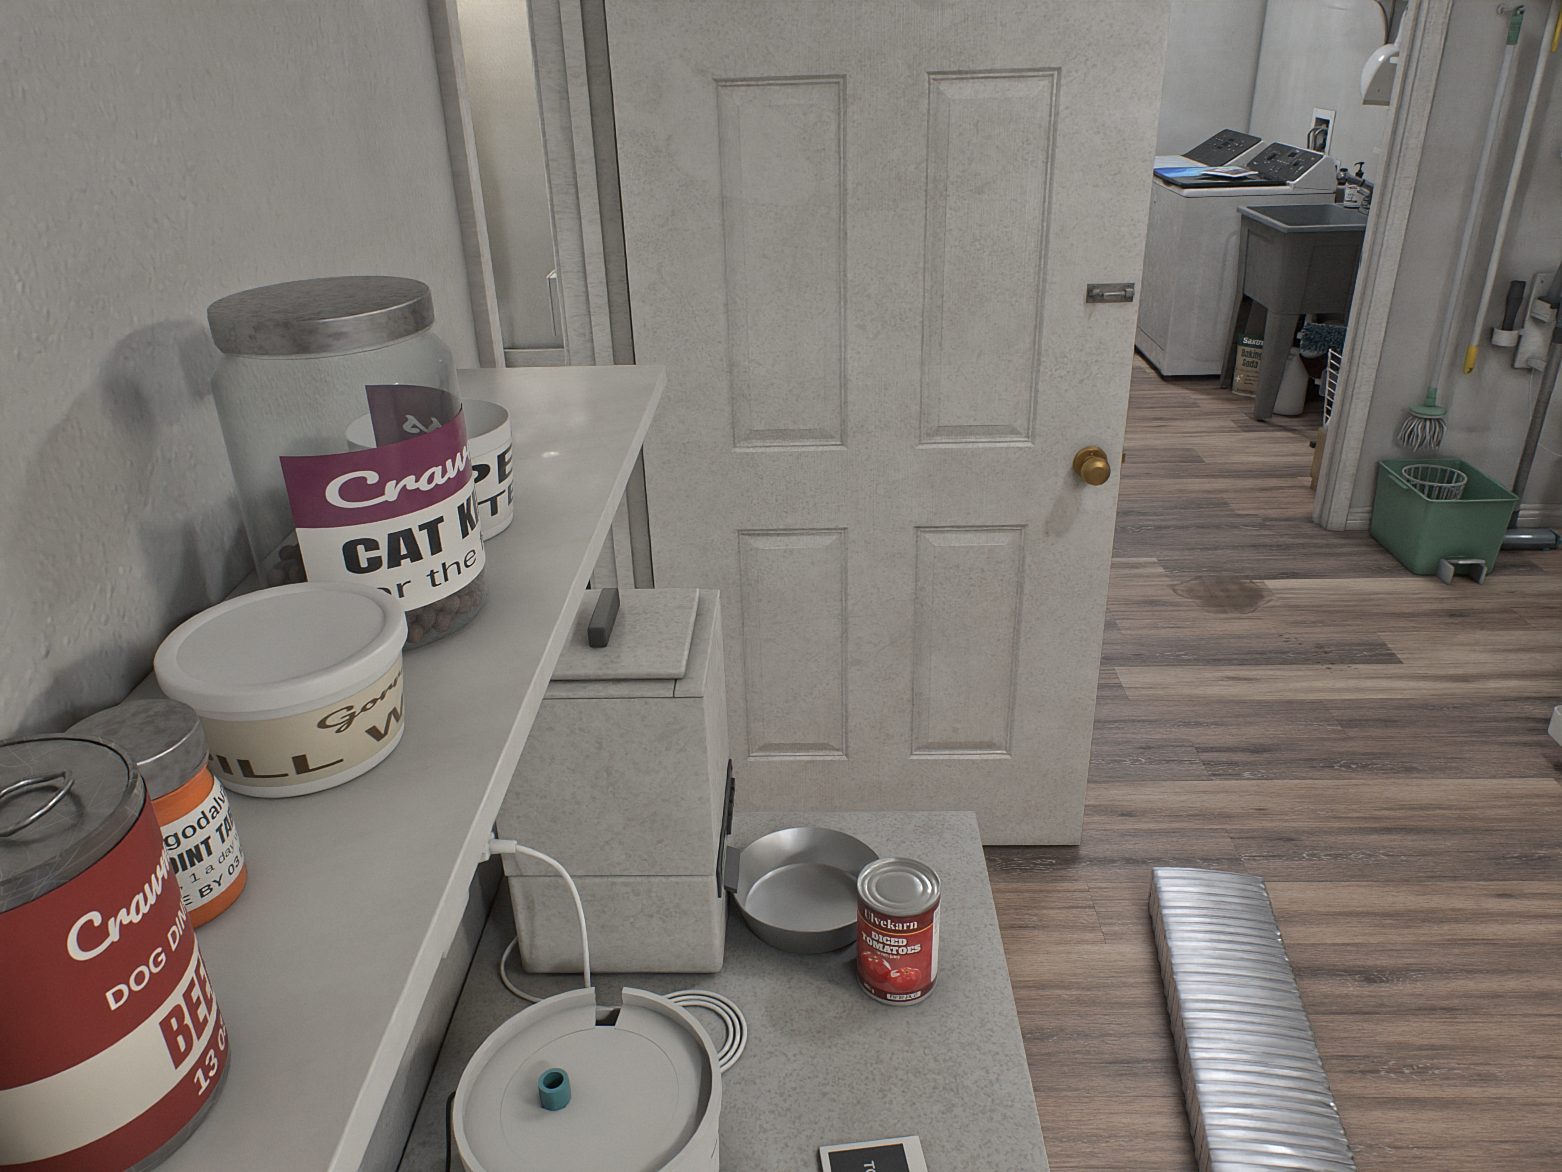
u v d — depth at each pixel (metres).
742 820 1.292
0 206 0.484
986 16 1.863
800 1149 0.914
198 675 0.464
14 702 0.488
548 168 2.031
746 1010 1.044
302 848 0.453
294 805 0.478
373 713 0.487
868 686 2.425
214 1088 0.343
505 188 2.831
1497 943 2.301
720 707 1.098
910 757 2.503
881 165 1.968
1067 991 2.224
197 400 0.636
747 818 1.295
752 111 1.937
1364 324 3.805
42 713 0.506
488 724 0.530
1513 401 3.902
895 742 2.485
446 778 0.492
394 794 0.483
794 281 2.059
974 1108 0.943
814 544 2.288
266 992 0.385
